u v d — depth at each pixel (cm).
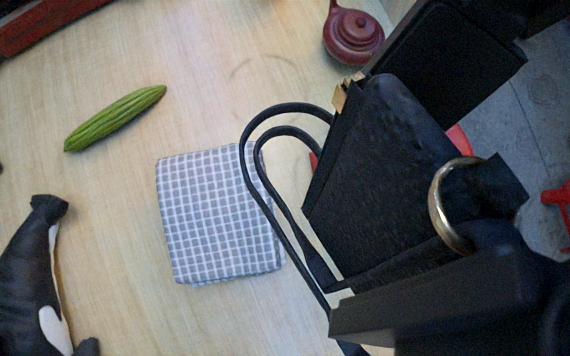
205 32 50.6
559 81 140.7
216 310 44.0
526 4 5.9
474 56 6.8
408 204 7.3
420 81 7.8
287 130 18.6
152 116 47.8
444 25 6.4
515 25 6.1
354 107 7.9
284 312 44.6
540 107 136.8
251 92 49.3
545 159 132.4
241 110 48.8
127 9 50.6
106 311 42.7
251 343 43.5
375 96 6.8
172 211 39.2
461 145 81.4
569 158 133.8
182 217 39.3
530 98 137.0
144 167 46.5
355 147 8.4
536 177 130.6
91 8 48.6
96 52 49.0
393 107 6.5
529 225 126.7
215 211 39.6
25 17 41.4
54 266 43.1
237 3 51.8
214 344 43.1
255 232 39.2
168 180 39.7
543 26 6.0
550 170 131.8
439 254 6.0
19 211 43.9
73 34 49.3
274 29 51.3
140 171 46.4
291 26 51.6
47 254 40.3
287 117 49.1
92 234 44.4
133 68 48.9
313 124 49.1
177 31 50.3
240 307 44.3
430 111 8.5
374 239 9.9
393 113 6.5
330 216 12.6
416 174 6.6
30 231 39.0
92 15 50.1
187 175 40.0
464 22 6.2
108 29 49.8
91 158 46.2
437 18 6.3
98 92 47.9
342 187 10.3
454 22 6.3
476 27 6.2
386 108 6.6
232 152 40.9
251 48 50.5
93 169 45.9
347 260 13.3
